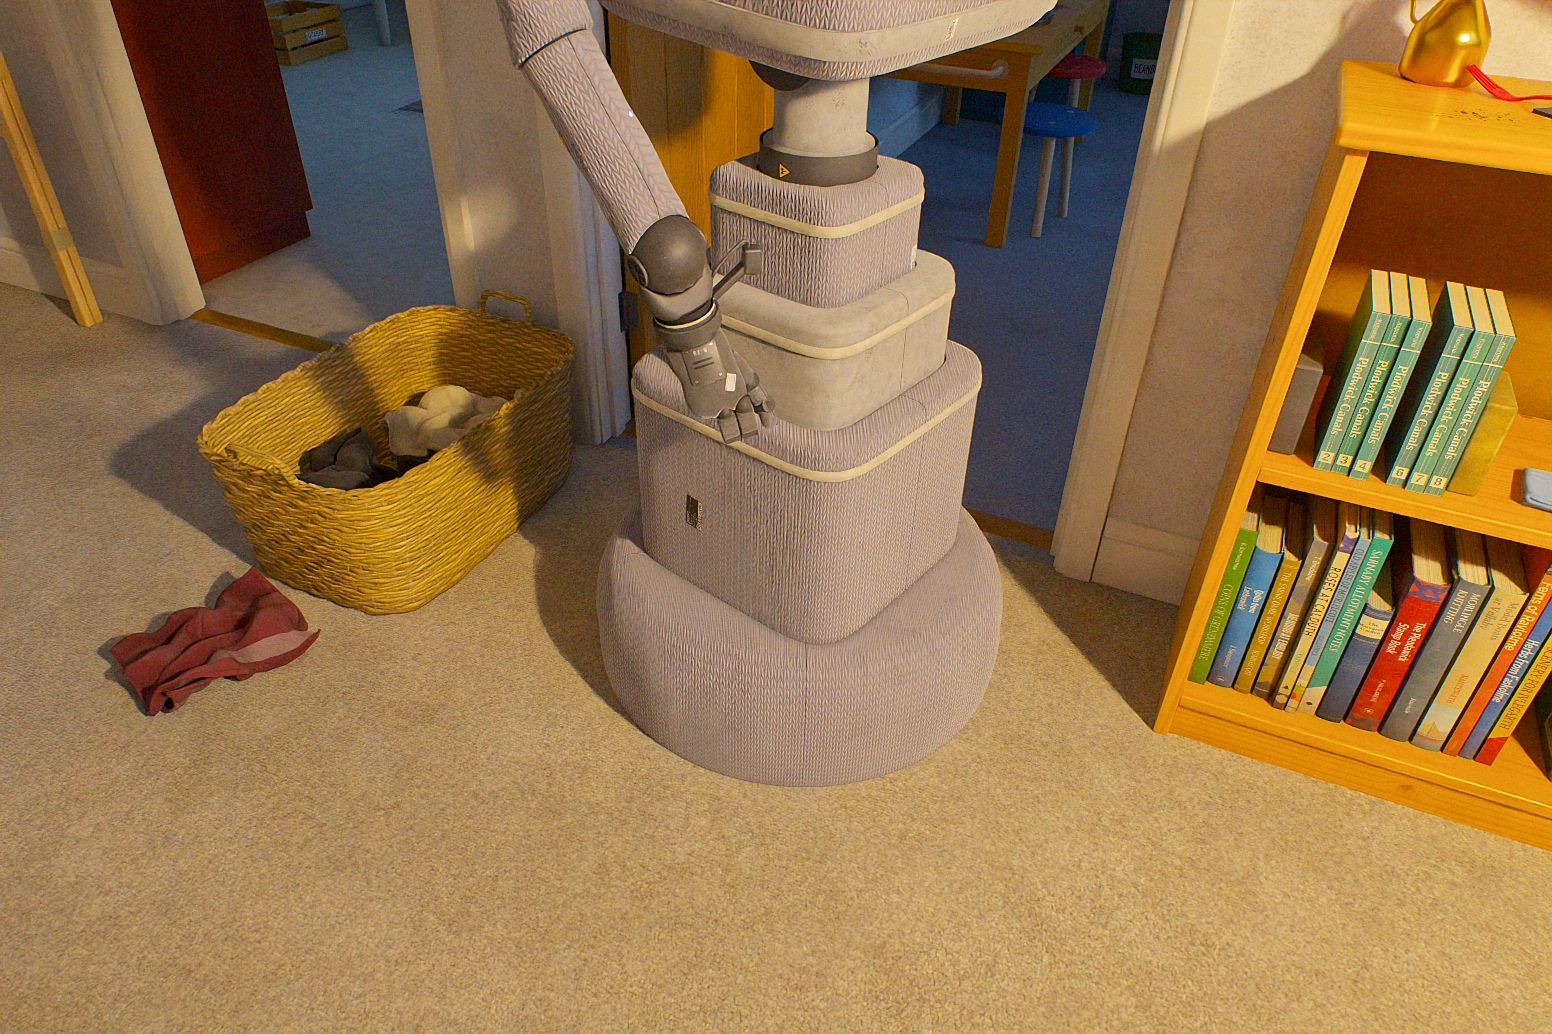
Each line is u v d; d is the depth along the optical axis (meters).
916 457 1.227
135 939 1.134
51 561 1.659
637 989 1.099
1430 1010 1.094
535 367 1.855
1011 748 1.379
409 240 2.780
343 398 1.776
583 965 1.120
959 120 3.816
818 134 1.077
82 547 1.689
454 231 1.827
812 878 1.213
